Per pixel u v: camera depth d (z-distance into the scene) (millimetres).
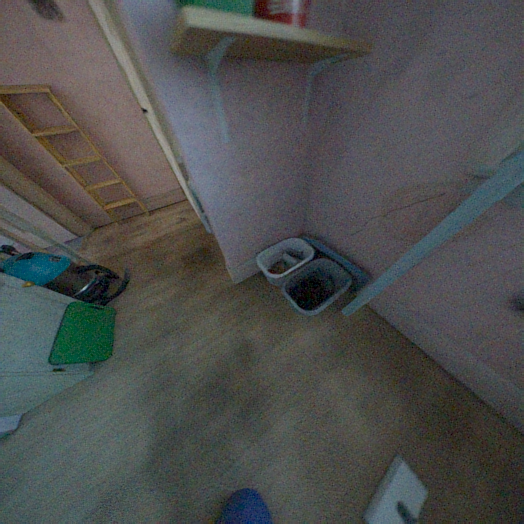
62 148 1358
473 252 459
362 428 587
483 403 606
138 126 1542
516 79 290
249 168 609
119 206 1745
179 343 860
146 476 536
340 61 472
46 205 1455
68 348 684
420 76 388
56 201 1505
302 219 1095
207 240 1531
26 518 484
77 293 941
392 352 762
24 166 1302
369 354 764
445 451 530
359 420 603
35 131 1176
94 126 1382
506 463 500
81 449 589
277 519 462
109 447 590
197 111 409
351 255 898
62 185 1503
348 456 541
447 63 346
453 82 352
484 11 284
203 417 640
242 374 742
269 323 912
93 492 516
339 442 566
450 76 351
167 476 534
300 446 566
